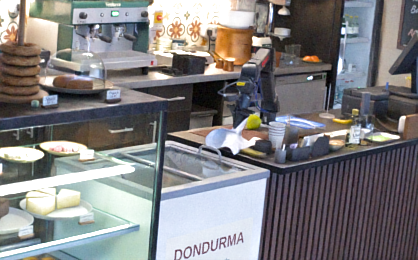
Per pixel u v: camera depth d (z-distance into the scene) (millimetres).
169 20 6738
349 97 5096
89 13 5584
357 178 4603
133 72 6005
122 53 5891
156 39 6601
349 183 4558
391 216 4952
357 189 4635
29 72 3074
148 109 3283
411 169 5004
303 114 5072
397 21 7523
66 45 5548
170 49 6618
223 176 3797
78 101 3171
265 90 4552
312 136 4200
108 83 3406
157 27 6559
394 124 5039
